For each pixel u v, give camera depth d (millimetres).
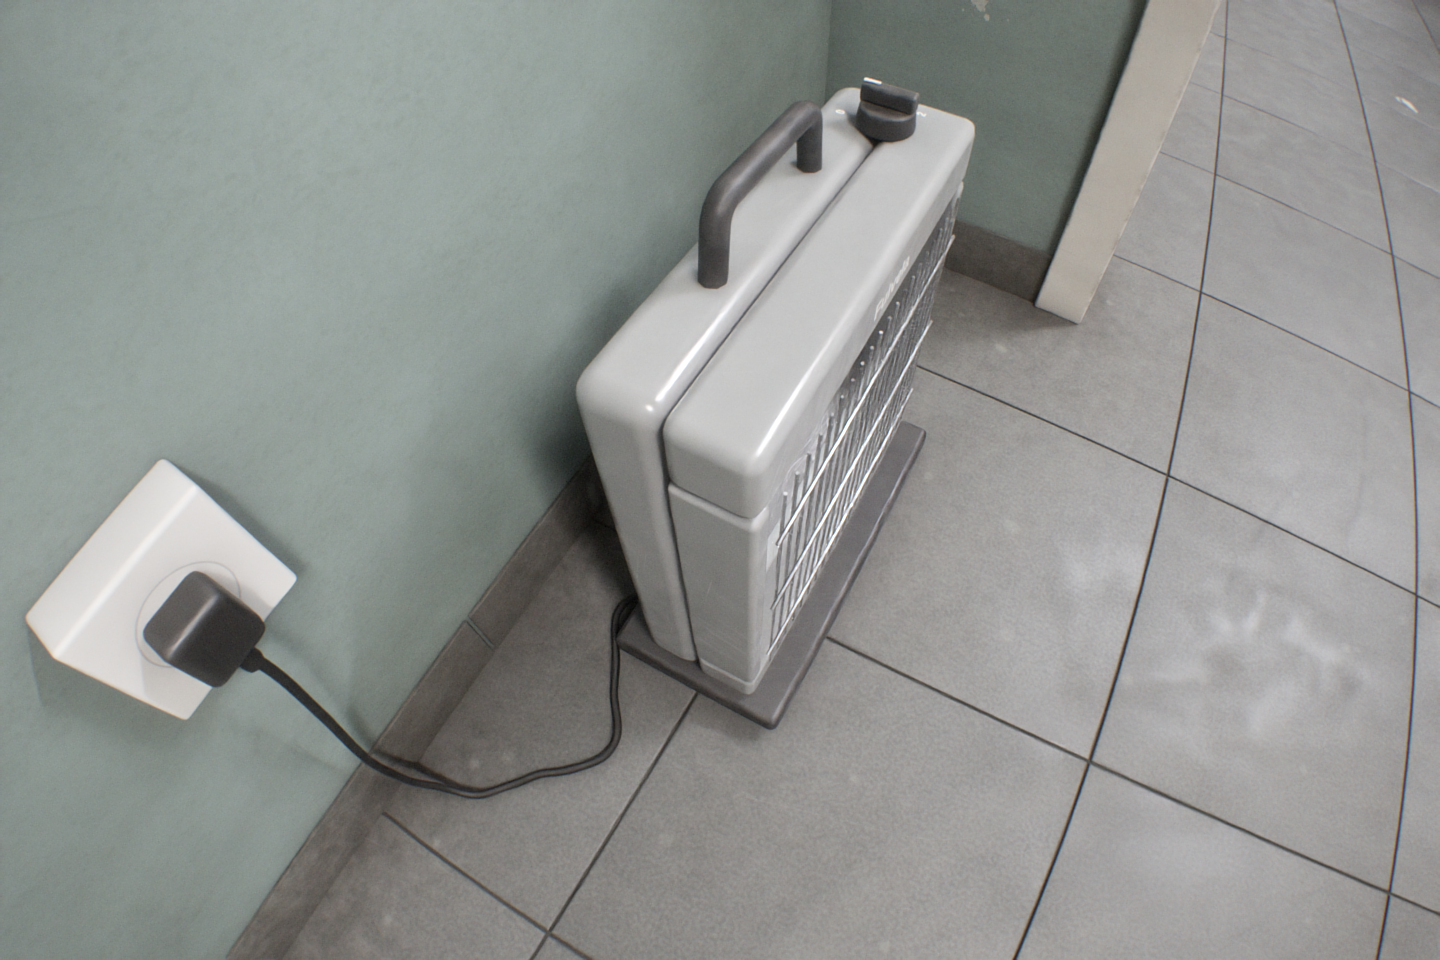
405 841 496
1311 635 564
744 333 306
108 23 169
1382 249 863
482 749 537
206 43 201
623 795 519
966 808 507
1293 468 661
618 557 627
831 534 527
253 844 383
